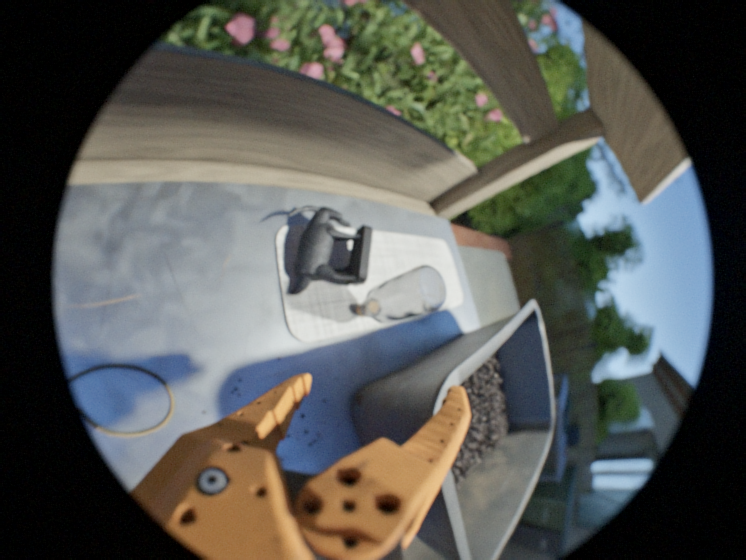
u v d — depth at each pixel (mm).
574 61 522
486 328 294
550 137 241
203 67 80
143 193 121
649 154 102
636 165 139
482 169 344
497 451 269
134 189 114
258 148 191
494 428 273
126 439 67
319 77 471
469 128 885
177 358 121
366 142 234
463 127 836
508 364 334
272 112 154
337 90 155
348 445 189
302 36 430
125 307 99
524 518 1065
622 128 127
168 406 102
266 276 194
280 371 177
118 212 102
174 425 100
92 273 80
